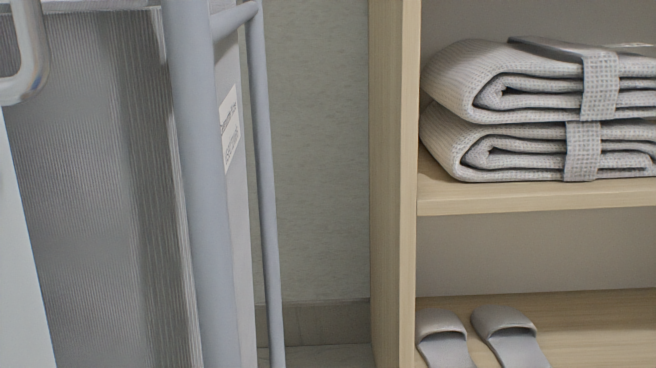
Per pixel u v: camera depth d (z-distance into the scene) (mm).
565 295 1218
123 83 303
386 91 850
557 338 1077
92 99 304
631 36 1071
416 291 1231
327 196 1169
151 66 308
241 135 626
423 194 790
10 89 211
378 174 988
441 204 770
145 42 303
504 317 1059
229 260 315
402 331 831
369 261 1213
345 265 1220
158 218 333
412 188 762
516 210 775
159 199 330
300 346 1276
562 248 1205
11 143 311
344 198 1172
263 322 1256
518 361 1000
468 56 884
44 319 289
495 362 1017
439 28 1059
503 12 1053
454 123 883
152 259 339
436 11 1050
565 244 1202
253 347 700
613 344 1054
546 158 814
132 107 309
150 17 302
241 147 623
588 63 754
